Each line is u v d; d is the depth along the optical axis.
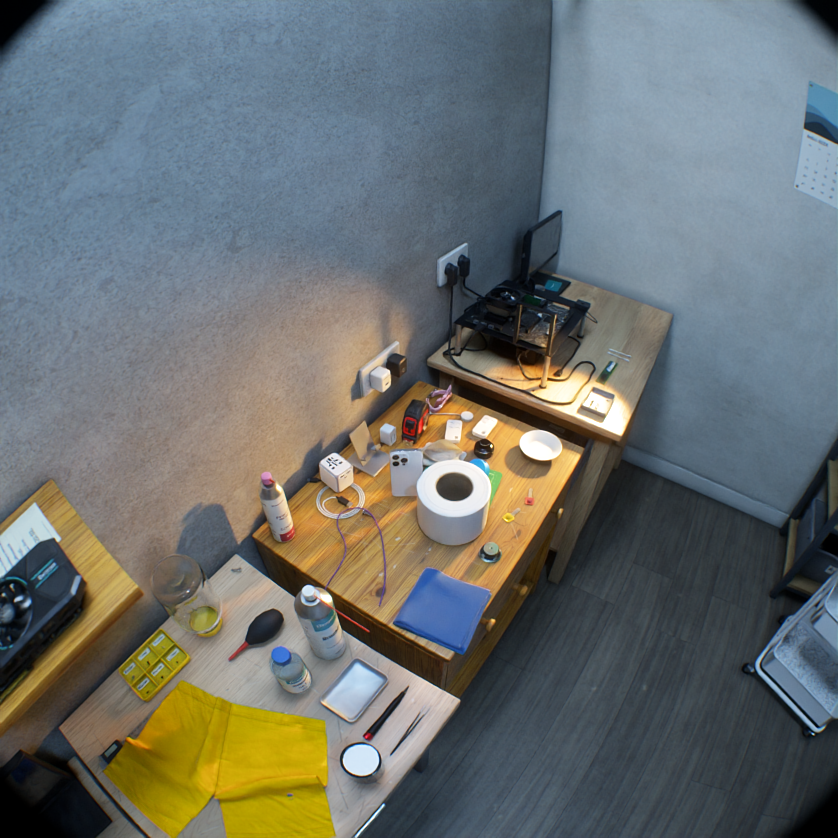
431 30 0.935
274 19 0.616
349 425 1.322
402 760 0.744
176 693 0.801
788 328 1.532
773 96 1.095
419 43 0.928
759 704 1.338
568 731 1.388
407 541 1.106
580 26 1.333
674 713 1.386
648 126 1.447
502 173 1.512
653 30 1.200
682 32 1.145
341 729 0.787
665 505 2.111
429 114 1.080
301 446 1.176
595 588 1.815
